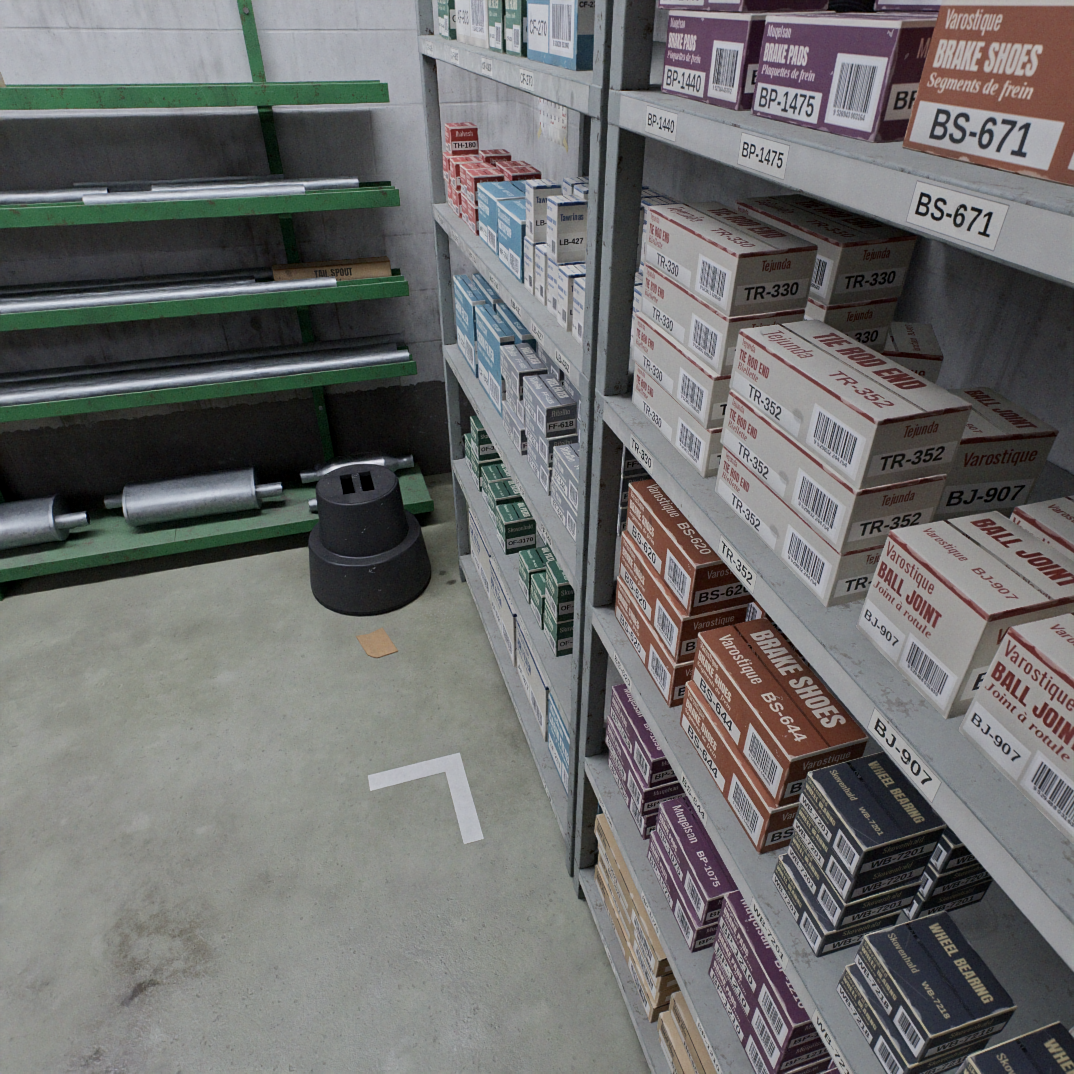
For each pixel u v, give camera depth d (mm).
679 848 1189
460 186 1839
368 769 2077
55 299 2323
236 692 2306
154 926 1736
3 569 2588
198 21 2277
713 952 1193
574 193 1312
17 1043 1553
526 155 2633
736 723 920
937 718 587
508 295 1438
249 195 2306
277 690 2312
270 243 2652
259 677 2356
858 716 625
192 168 2468
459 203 1861
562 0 1044
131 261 2560
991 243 433
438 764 2088
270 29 2335
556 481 1471
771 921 846
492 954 1681
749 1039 1062
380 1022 1574
